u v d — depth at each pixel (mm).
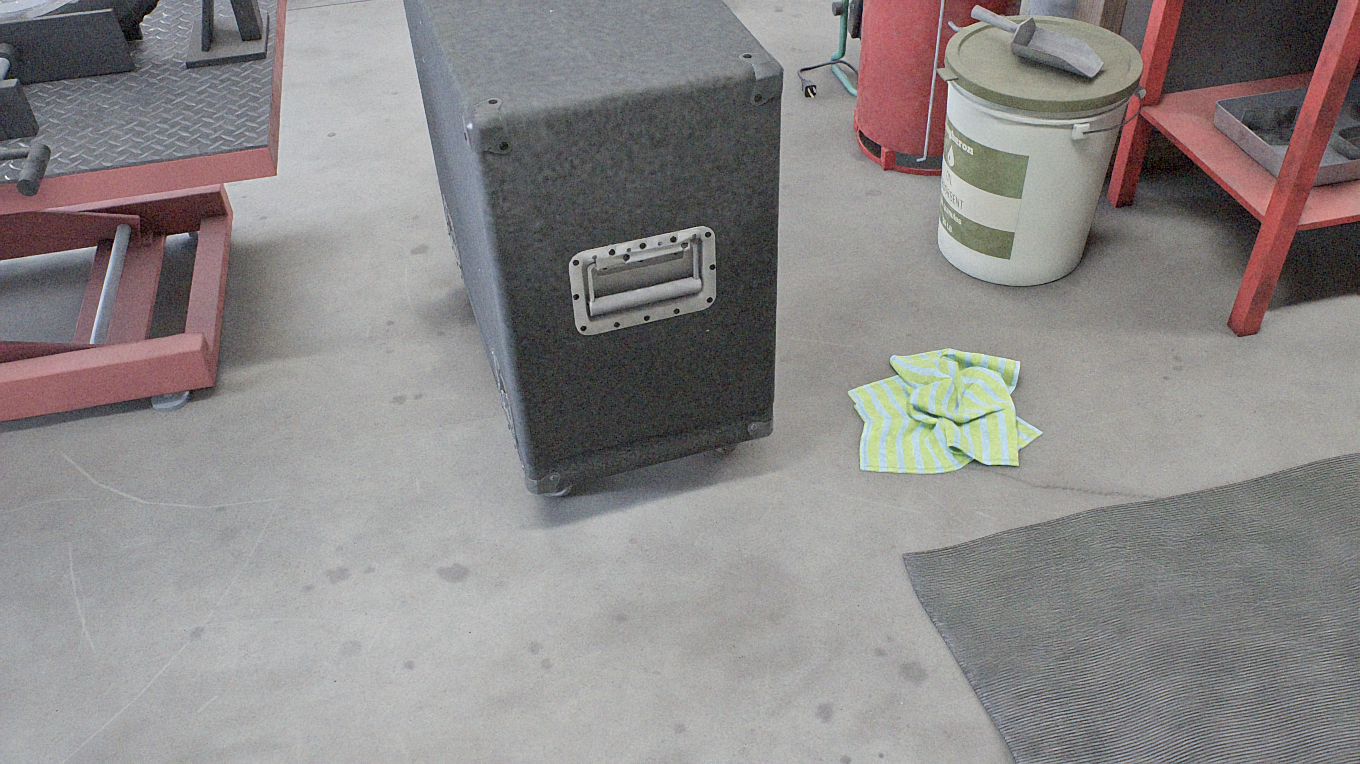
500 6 1443
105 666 1517
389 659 1512
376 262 2188
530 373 1458
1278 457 1736
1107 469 1728
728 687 1464
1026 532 1635
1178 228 2192
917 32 2168
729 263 1450
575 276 1386
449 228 1983
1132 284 2066
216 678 1498
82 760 1414
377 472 1770
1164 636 1496
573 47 1350
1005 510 1673
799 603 1560
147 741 1432
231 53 1752
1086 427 1796
